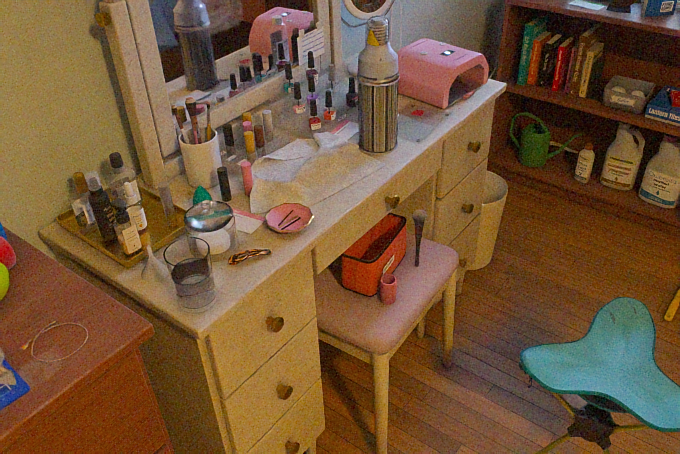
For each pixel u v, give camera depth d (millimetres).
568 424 1715
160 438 999
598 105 2293
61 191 1246
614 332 1431
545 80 2401
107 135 1287
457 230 1801
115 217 1166
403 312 1452
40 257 992
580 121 2632
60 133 1200
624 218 2431
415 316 1470
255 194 1278
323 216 1224
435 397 1803
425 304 1502
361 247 1559
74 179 1160
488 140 1749
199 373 1117
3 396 773
